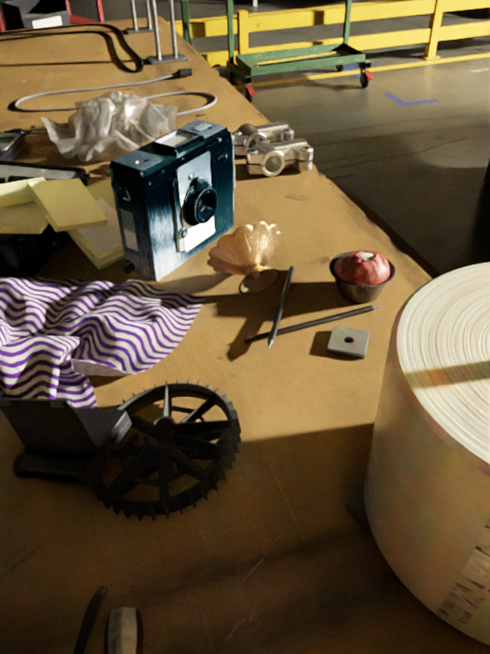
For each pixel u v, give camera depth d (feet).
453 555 1.189
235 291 2.395
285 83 13.491
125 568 1.481
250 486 1.663
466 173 9.644
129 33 5.758
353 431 1.812
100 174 3.287
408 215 8.596
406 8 13.863
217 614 1.388
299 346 2.124
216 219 2.631
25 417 1.613
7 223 2.352
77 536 1.553
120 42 5.537
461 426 1.076
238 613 1.388
